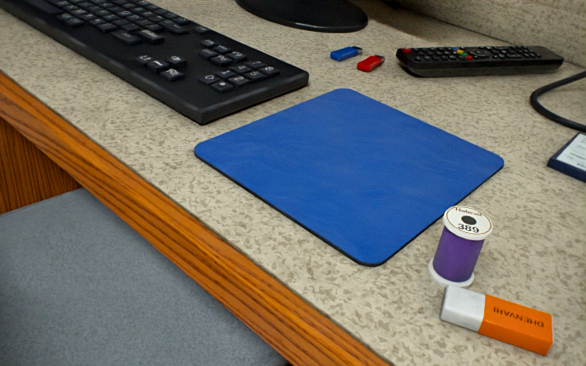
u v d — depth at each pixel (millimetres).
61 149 456
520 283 352
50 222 790
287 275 336
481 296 321
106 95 514
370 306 322
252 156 441
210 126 484
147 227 395
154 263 751
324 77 603
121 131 461
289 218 383
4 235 759
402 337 305
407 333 307
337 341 298
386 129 505
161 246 391
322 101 542
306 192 407
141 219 397
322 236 365
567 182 466
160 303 701
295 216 381
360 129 500
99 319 672
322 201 399
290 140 470
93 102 499
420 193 421
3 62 551
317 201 398
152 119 484
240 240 359
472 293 323
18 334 632
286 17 740
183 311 691
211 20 726
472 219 330
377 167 447
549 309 335
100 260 745
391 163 454
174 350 637
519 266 366
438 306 327
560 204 435
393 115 531
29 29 633
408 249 369
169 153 440
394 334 306
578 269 370
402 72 639
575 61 721
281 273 337
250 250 352
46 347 623
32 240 753
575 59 720
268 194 399
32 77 530
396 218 391
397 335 305
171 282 728
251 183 409
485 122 548
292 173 426
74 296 697
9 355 607
